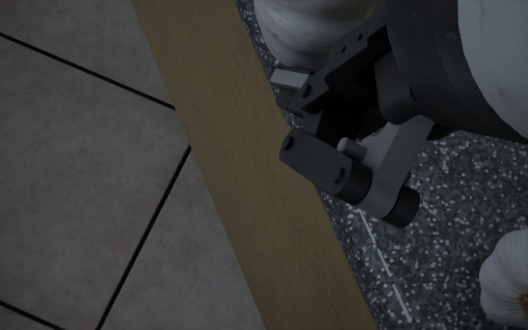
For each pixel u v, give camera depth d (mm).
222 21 967
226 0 923
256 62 898
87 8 1698
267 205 1062
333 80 415
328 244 880
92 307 1560
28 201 1603
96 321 1554
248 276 1324
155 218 1603
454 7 317
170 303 1565
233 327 1558
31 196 1606
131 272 1577
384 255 678
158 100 1658
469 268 677
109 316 1557
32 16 1691
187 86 1266
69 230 1592
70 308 1559
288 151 427
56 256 1580
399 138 383
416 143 385
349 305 884
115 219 1599
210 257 1587
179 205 1609
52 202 1604
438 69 335
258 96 934
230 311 1565
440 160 697
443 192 691
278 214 1027
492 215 687
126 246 1588
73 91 1657
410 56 347
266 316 1299
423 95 356
